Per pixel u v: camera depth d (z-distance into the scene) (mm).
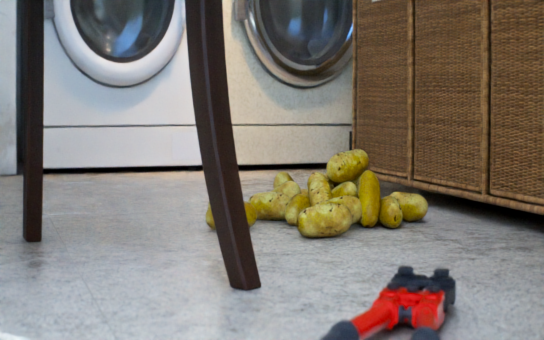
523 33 1610
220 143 1125
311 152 3024
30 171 1437
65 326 939
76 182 2527
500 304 1048
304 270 1265
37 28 1399
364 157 1753
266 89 2960
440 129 1922
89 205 1995
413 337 790
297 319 985
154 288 1137
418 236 1575
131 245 1464
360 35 2320
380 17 2205
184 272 1244
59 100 2766
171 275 1222
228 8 2903
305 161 3019
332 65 2978
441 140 1920
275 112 2974
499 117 1696
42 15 1400
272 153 2981
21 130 3194
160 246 1458
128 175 2760
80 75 2783
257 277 1144
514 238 1548
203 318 986
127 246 1454
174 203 2045
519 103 1629
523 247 1453
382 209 1670
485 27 1730
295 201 1690
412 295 933
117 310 1016
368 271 1258
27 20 1396
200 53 1122
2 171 2725
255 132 2958
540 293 1104
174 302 1061
